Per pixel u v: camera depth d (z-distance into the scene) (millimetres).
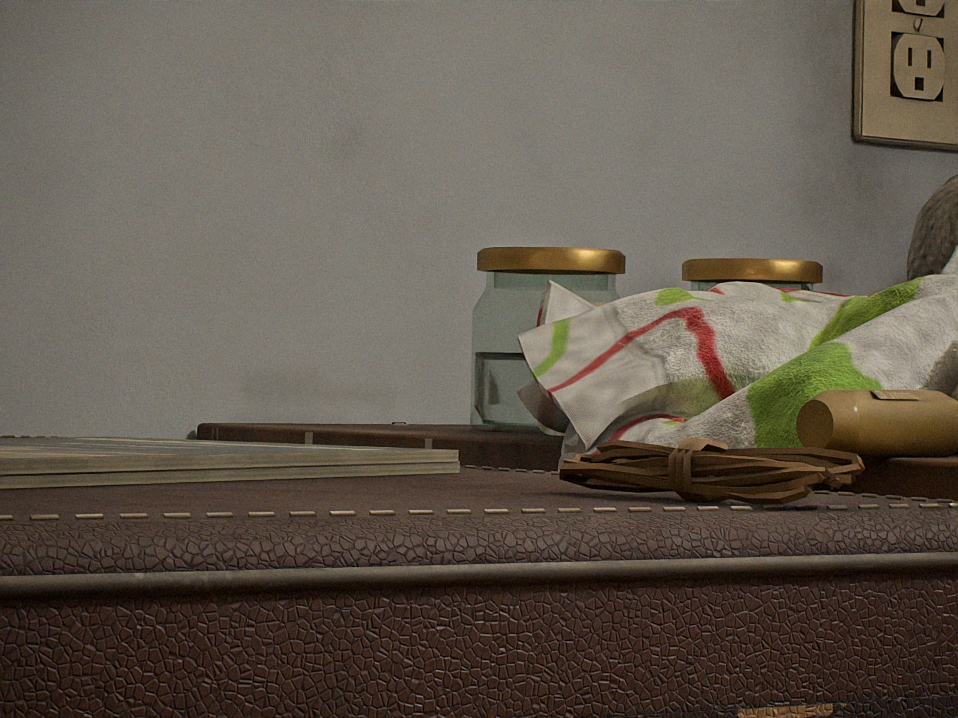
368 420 1118
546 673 430
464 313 1147
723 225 1234
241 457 548
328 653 408
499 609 425
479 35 1151
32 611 382
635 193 1203
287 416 1094
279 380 1092
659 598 442
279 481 552
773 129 1252
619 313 905
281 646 404
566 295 988
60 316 1032
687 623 445
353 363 1113
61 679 385
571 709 433
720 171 1233
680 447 499
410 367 1130
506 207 1160
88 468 510
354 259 1113
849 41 1281
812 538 461
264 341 1087
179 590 394
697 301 885
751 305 873
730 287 969
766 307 874
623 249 1199
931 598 474
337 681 409
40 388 1028
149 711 392
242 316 1081
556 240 1176
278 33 1090
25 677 382
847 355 810
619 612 438
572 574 431
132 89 1051
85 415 1039
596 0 1189
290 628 405
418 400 1133
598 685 435
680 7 1218
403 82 1127
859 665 465
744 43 1241
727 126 1235
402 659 415
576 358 887
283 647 404
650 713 441
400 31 1126
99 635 388
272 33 1089
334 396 1107
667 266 1214
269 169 1088
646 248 1207
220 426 1052
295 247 1096
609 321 902
